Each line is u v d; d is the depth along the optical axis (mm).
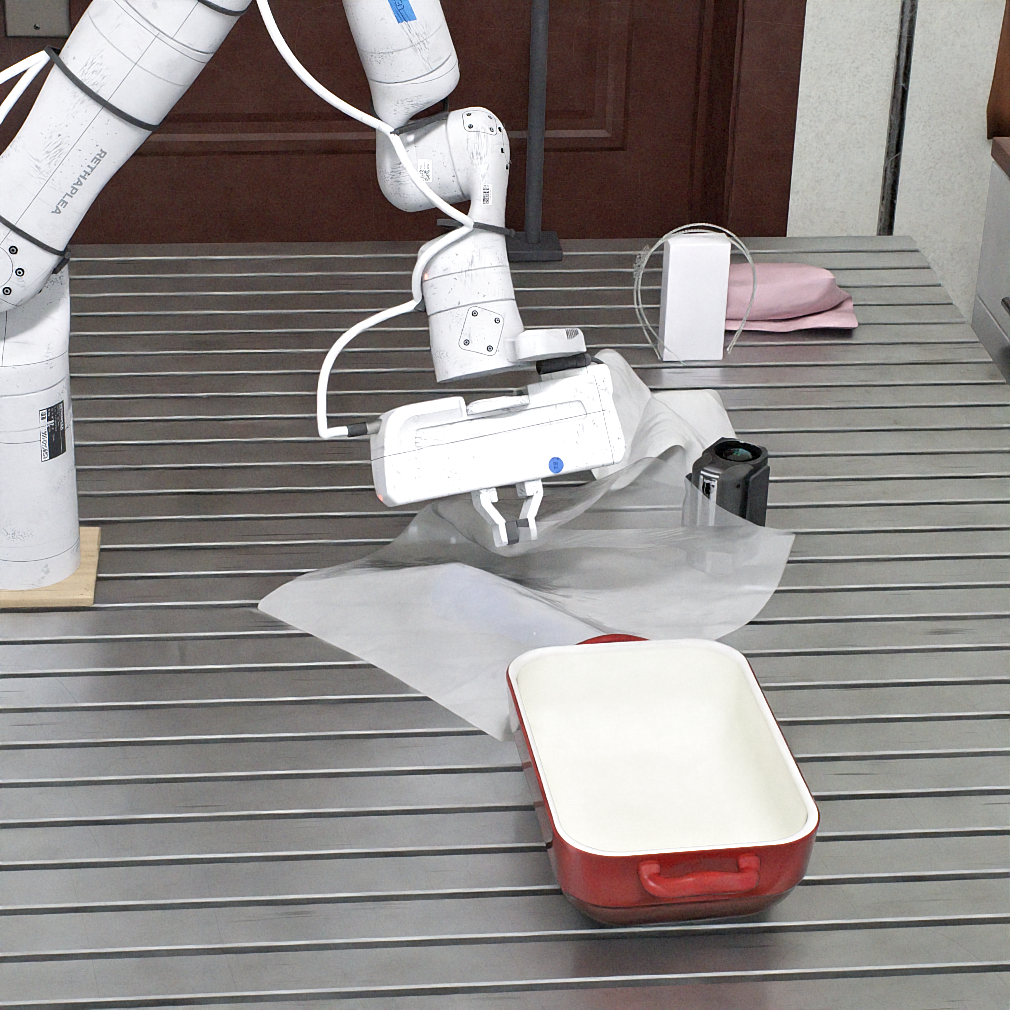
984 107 2965
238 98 3031
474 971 1560
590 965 1568
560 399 1905
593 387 1914
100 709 1829
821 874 1661
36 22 2942
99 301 2499
